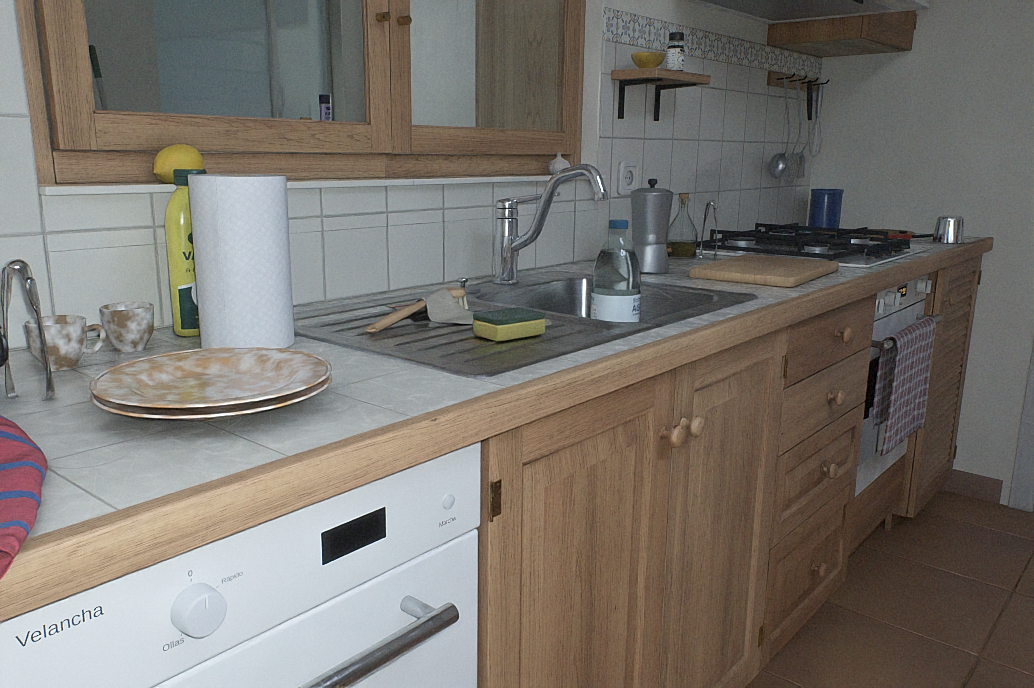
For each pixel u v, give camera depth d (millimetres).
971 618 2165
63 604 612
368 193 1522
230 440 778
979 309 2816
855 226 3029
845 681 1898
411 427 818
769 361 1555
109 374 883
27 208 1097
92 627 631
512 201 1648
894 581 2342
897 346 2071
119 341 1091
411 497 873
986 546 2561
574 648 1169
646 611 1317
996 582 2348
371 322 1330
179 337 1192
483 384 972
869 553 2501
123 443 768
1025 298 2725
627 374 1113
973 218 2783
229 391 877
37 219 1108
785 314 1501
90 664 635
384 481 839
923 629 2110
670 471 1309
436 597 935
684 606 1437
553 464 1068
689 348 1238
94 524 600
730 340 1342
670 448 1295
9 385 899
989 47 2678
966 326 2782
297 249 1423
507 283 1676
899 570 2404
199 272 1094
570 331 1282
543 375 1014
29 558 560
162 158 1223
